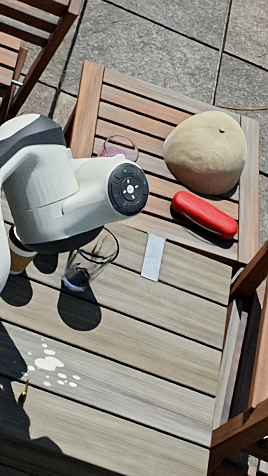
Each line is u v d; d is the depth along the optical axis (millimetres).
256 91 3328
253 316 2212
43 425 1717
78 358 1819
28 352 1788
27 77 2226
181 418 1828
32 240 1336
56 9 1875
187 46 3332
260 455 1898
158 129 2391
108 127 2332
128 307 1927
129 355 1864
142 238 2040
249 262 2225
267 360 1849
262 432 1765
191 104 2485
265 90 3348
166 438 1792
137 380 1840
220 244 2253
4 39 2337
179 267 2032
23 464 1761
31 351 1791
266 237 2960
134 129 2366
